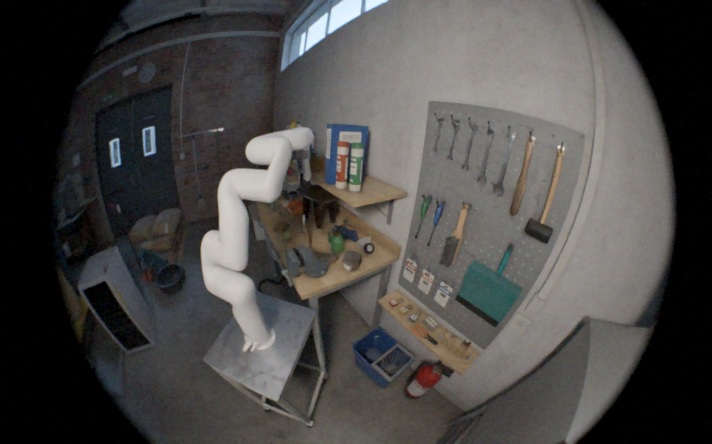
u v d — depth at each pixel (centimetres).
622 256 20.7
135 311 68.6
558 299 43.8
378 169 116.1
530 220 48.8
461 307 81.2
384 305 107.7
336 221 145.5
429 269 95.1
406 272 104.9
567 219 41.5
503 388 59.0
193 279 168.5
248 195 47.0
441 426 72.3
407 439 66.4
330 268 98.8
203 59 184.3
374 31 90.4
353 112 124.3
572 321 36.6
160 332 91.7
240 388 55.0
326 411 86.0
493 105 56.1
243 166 313.6
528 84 42.0
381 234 122.1
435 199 85.7
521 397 32.1
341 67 124.6
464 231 76.2
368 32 94.3
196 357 91.8
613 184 23.9
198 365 86.3
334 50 127.2
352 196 88.0
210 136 254.4
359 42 103.2
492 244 66.2
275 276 204.9
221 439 38.9
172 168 237.0
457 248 77.2
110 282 45.7
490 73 52.2
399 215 109.3
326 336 147.2
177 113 197.3
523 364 52.6
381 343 133.4
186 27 125.7
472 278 69.5
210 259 43.2
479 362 74.2
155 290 129.8
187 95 196.4
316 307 92.0
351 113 126.3
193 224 273.1
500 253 63.7
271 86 284.8
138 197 197.7
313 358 125.8
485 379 69.8
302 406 86.5
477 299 69.1
